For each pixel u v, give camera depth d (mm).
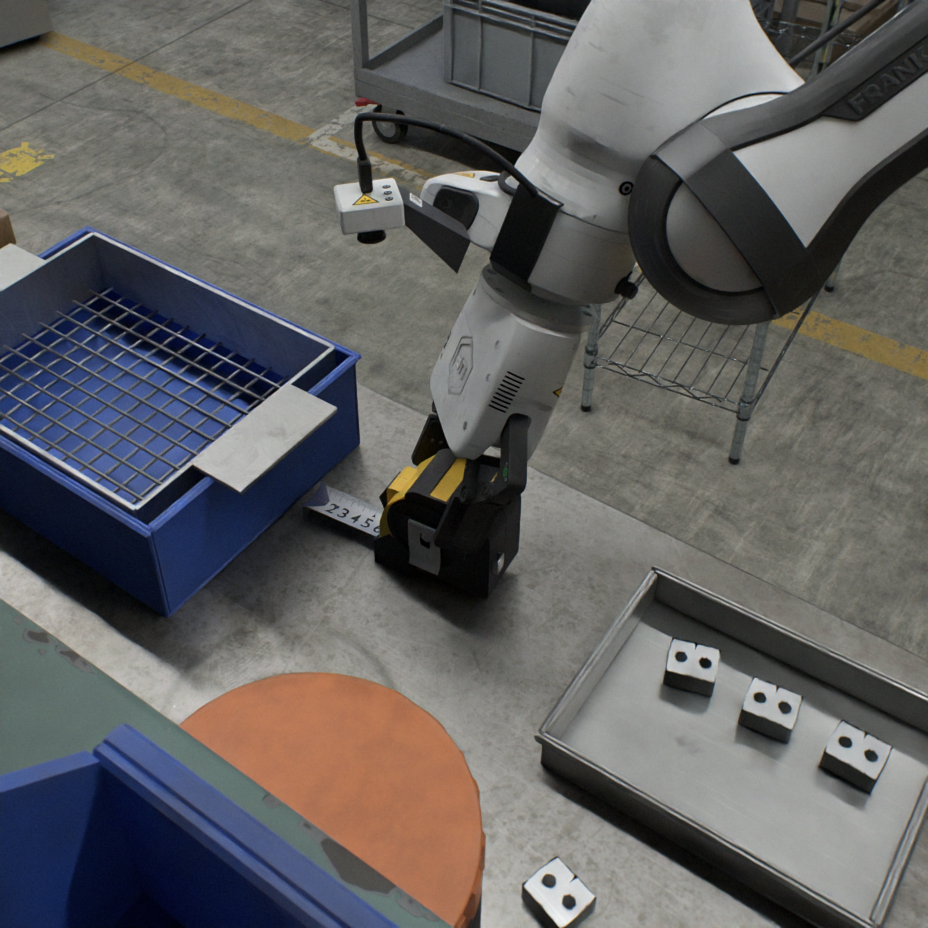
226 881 170
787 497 2044
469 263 2581
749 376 1977
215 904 179
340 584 846
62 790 172
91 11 3592
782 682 773
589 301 698
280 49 3373
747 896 674
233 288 2540
